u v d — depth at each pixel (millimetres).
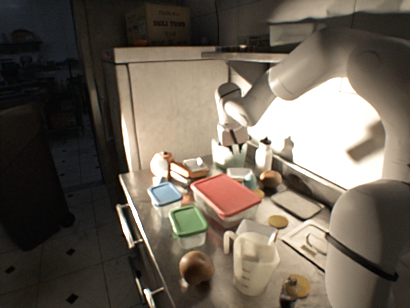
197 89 1314
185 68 1237
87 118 5529
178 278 628
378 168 745
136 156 1290
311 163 992
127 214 2206
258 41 977
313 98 918
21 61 4697
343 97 806
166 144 1349
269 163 1093
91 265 1692
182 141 1391
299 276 613
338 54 354
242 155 1363
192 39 1722
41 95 1702
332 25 782
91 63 1580
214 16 1408
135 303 1429
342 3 733
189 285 608
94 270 1652
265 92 610
